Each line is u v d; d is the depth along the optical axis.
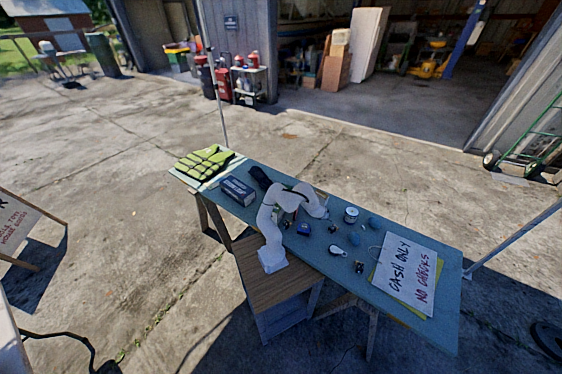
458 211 2.278
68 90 6.330
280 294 1.012
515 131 2.702
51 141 3.832
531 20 7.088
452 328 0.839
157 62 8.102
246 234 2.137
